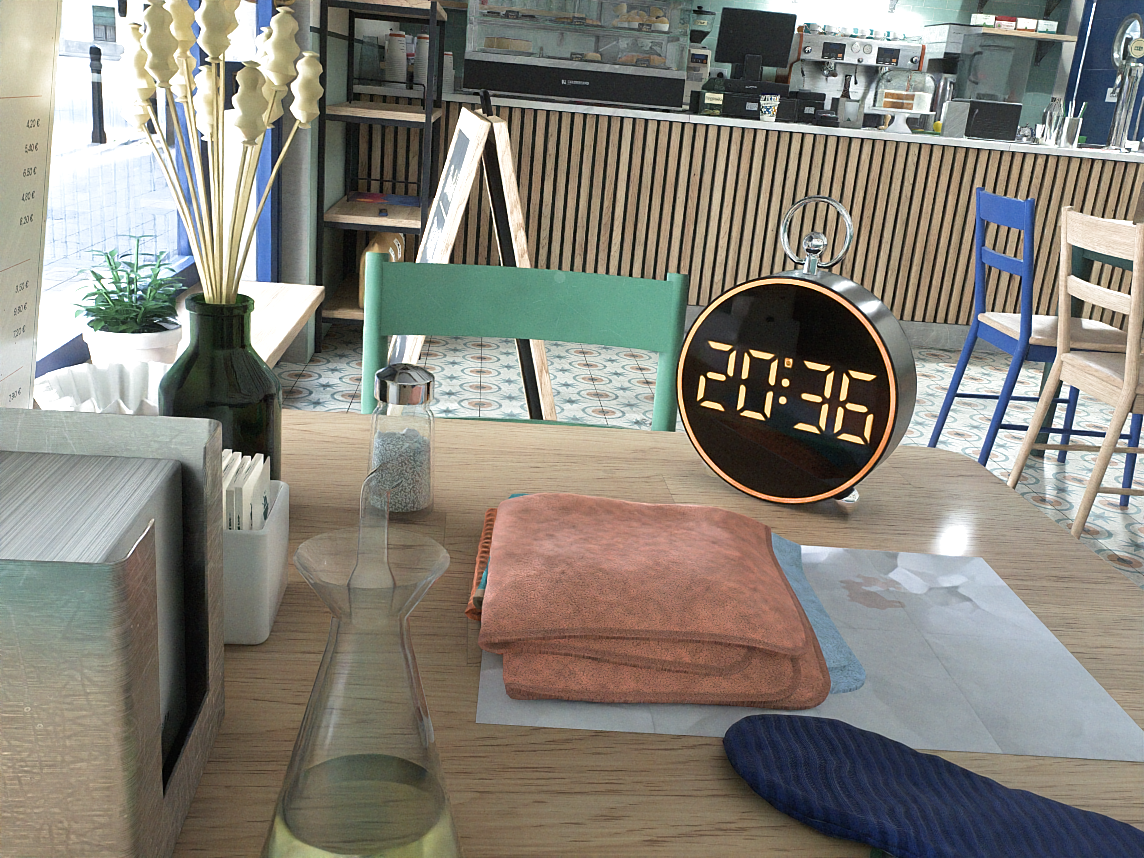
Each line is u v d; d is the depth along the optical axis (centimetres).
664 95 456.1
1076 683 52.4
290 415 81.1
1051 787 44.0
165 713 39.3
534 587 50.6
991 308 496.3
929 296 490.3
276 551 50.1
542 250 470.8
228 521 48.1
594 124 456.3
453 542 61.8
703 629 49.2
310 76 57.5
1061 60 701.5
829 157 467.4
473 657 49.8
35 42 48.6
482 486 70.6
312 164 361.8
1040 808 40.6
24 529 32.9
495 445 78.6
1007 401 299.9
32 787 29.9
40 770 29.7
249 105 51.5
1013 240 484.3
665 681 47.7
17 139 48.5
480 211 466.6
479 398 355.5
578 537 55.1
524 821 39.1
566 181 465.3
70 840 30.5
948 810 39.9
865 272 484.9
